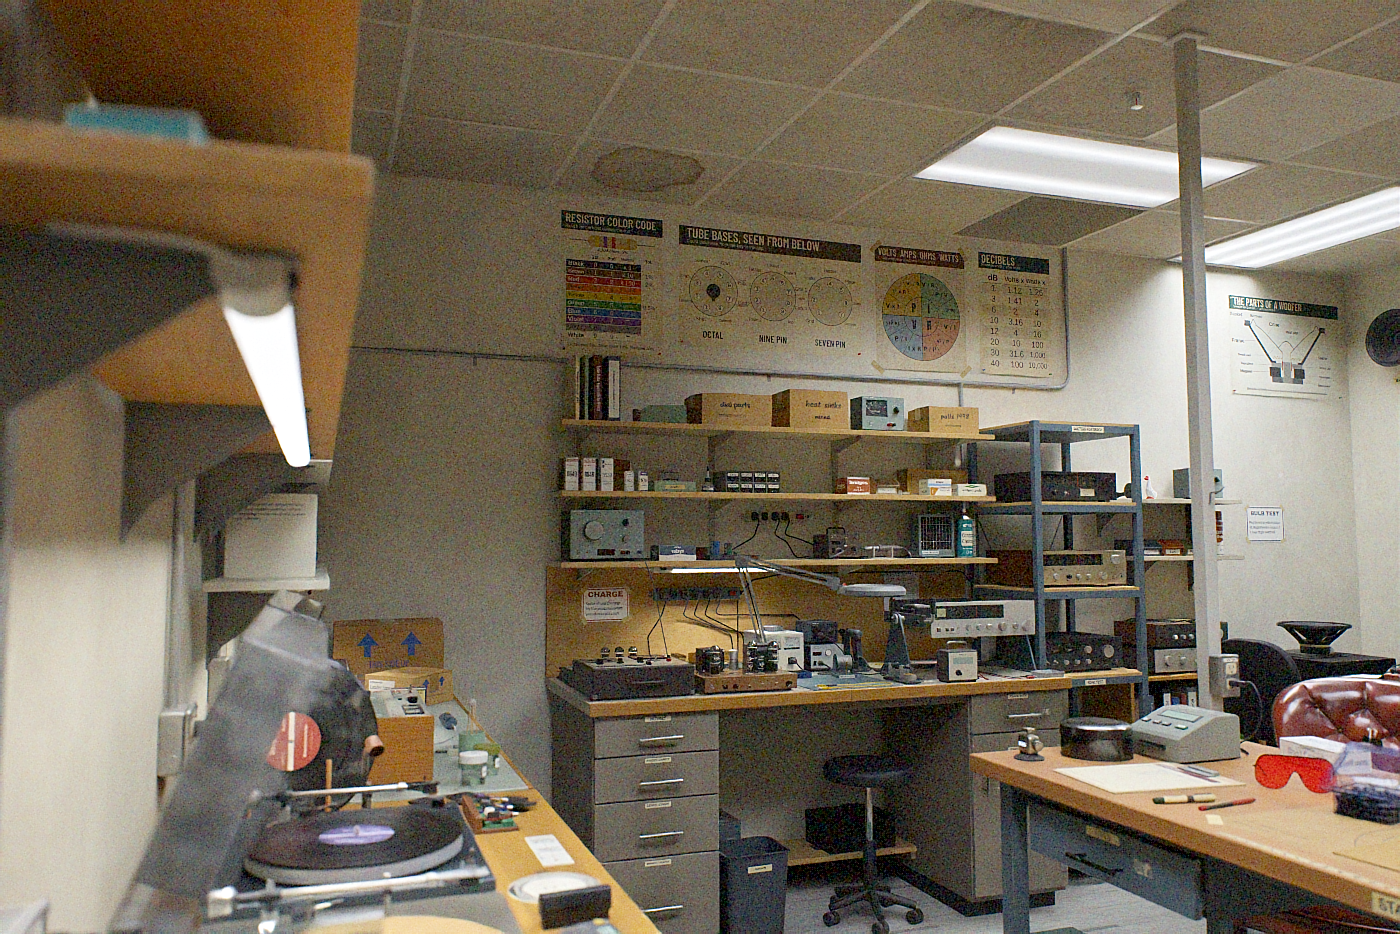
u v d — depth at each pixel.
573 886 1.590
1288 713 3.205
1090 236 4.817
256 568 2.300
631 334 4.245
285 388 0.951
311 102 1.016
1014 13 2.768
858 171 3.951
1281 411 5.395
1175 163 3.861
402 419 3.930
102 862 1.290
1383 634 5.353
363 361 3.898
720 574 4.187
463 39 2.907
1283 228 4.675
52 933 0.805
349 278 0.646
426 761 2.226
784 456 4.442
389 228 3.965
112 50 0.908
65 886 1.099
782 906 3.671
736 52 2.985
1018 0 2.702
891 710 4.389
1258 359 5.364
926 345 4.708
